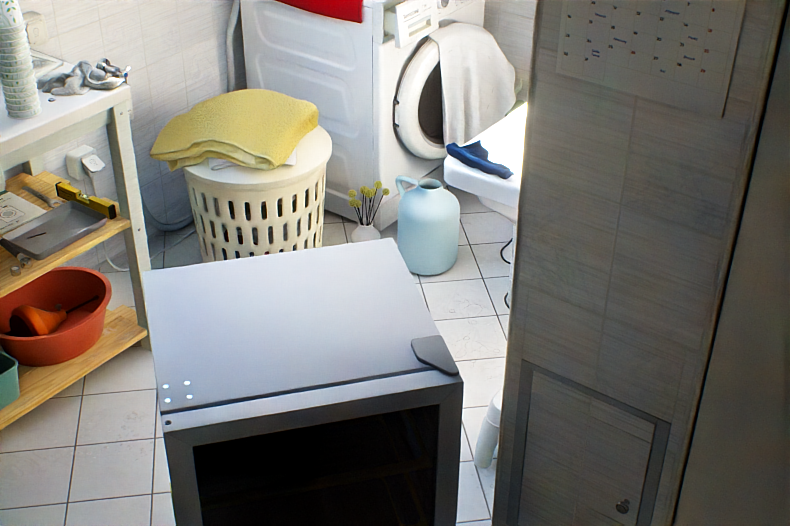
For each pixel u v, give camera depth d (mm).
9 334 2953
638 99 1423
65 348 2930
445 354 1775
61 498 2658
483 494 2685
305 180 3231
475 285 3445
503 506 1983
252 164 3102
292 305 1902
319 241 3482
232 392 1705
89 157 3246
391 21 3242
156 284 1951
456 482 1863
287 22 3479
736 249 1445
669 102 1391
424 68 3407
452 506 1895
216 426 1648
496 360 3127
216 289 1940
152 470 2743
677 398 1618
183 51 3495
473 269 3521
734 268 1460
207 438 1656
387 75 3364
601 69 1430
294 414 1676
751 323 1485
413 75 3402
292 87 3604
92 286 3120
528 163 1583
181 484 1695
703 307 1514
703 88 1353
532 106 1531
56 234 2816
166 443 1640
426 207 3354
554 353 1727
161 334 1828
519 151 2527
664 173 1452
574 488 1842
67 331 2876
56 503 2645
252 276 1976
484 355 3146
